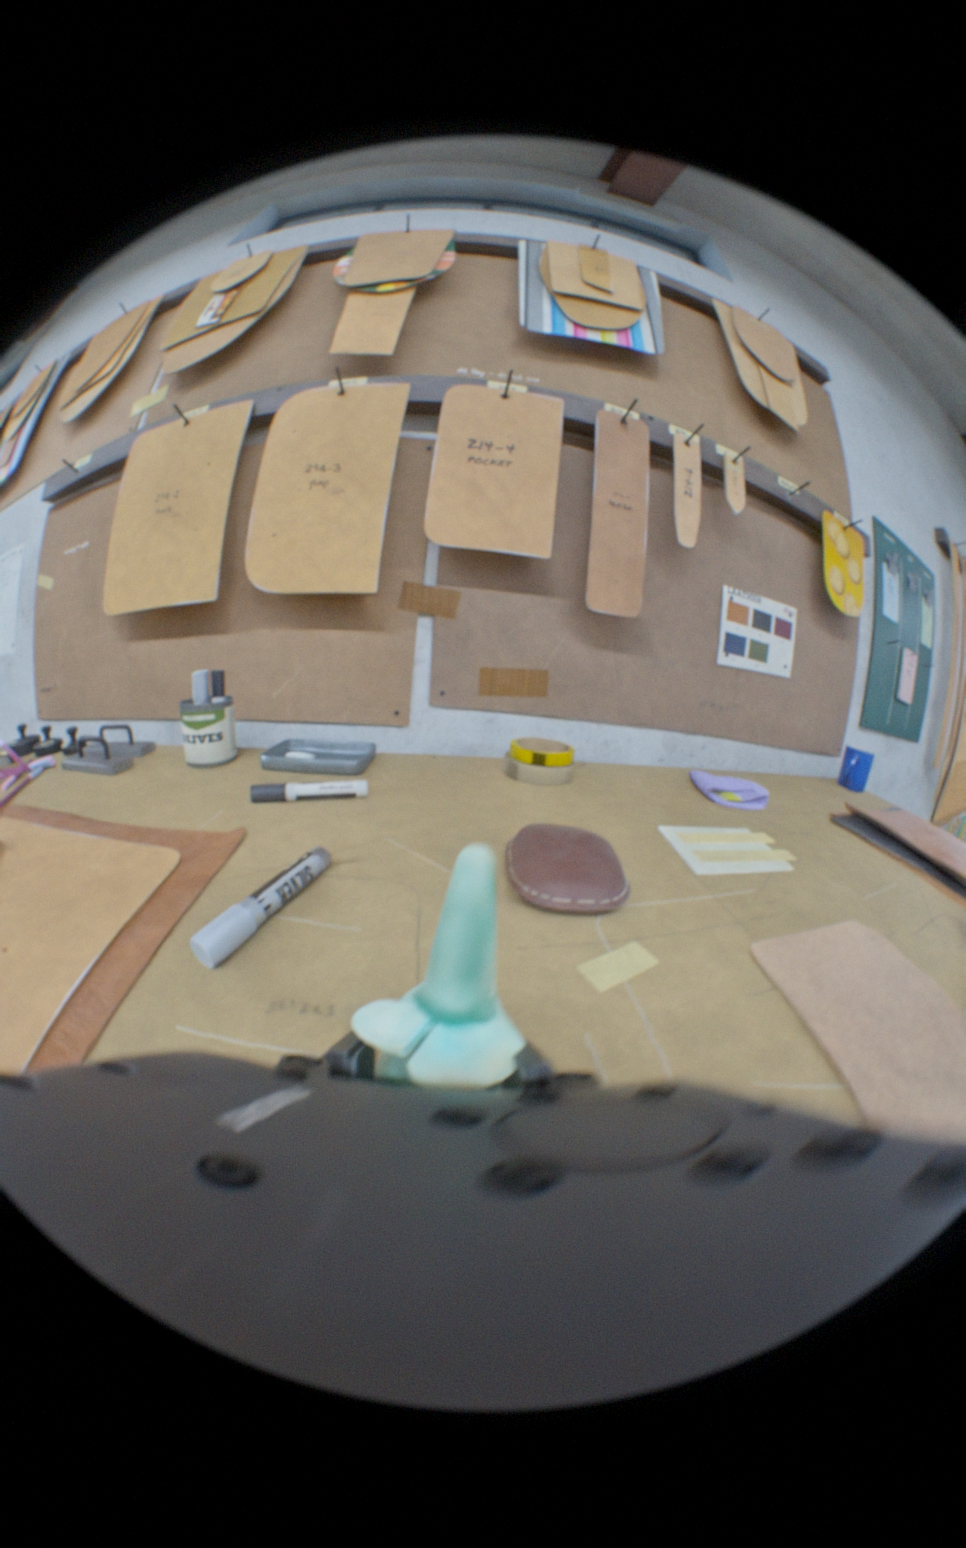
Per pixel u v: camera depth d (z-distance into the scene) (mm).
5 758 317
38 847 200
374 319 320
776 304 289
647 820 434
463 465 447
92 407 254
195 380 328
